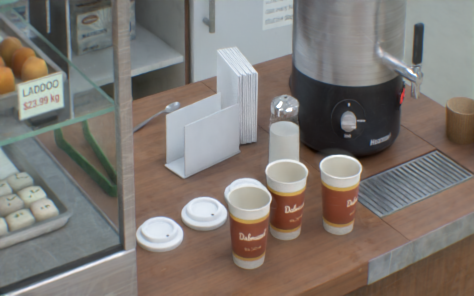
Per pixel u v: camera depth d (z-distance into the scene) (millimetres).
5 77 1450
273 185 1773
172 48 3728
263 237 1720
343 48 1953
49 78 1415
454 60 3521
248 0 3731
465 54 3469
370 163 2035
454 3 3471
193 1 3599
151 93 3942
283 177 1832
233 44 3747
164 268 1731
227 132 2027
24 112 1406
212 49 3700
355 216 1871
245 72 2055
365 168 2018
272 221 1804
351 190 1790
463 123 2086
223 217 1849
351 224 1824
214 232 1825
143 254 1765
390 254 1777
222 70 2125
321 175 1807
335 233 1820
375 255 1766
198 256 1762
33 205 1566
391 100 2022
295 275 1717
